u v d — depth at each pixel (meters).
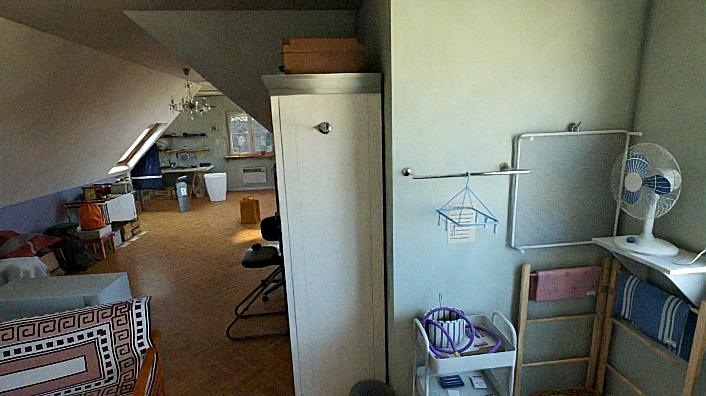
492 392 1.836
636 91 1.776
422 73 1.637
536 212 1.858
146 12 2.393
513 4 1.617
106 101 4.369
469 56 1.645
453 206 1.796
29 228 4.564
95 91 4.012
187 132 9.319
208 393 2.416
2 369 1.763
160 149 9.253
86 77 3.687
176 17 2.438
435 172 1.748
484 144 1.745
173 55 3.908
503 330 1.995
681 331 1.536
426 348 1.621
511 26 1.637
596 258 1.962
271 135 9.590
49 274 4.273
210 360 2.756
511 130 1.746
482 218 1.831
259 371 2.614
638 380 1.868
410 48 1.607
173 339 3.045
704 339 1.471
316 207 1.902
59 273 4.438
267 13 2.483
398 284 1.858
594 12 1.666
